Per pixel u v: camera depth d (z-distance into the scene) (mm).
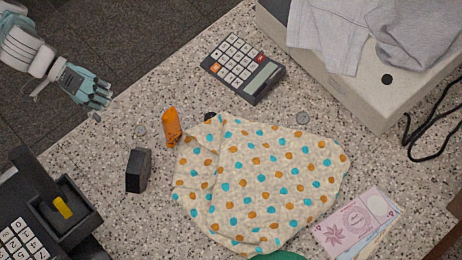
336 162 1283
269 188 1239
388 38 1285
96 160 1312
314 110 1356
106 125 1344
